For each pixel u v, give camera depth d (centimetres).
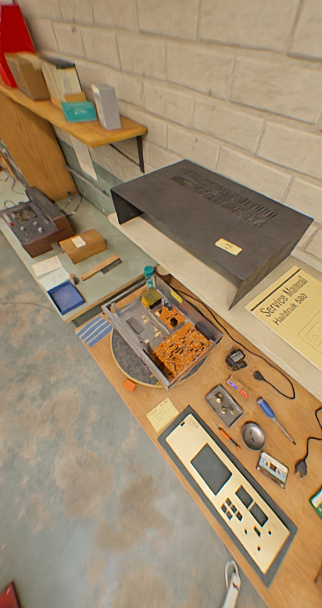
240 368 85.1
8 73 85.1
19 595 103.1
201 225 43.1
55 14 69.1
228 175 55.6
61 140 127.0
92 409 150.3
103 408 150.9
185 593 104.7
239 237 41.2
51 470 130.5
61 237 119.5
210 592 105.1
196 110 51.8
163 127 62.5
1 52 80.7
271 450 69.7
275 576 54.4
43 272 111.5
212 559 111.4
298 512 61.4
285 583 53.8
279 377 83.5
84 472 130.3
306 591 53.1
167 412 75.2
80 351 174.6
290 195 46.7
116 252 122.0
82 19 61.9
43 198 121.8
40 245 114.4
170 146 64.7
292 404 77.9
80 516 119.3
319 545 57.7
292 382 82.5
